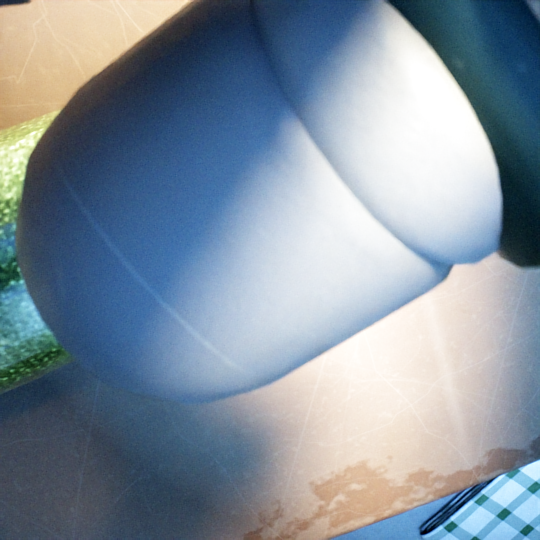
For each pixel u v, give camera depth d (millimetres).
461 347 195
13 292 125
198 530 195
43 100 153
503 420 206
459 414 202
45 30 149
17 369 132
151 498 189
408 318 188
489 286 191
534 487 774
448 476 208
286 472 195
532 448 212
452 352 195
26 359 131
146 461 185
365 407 194
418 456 203
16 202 127
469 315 192
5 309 125
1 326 126
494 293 192
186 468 188
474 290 190
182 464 187
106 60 153
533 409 207
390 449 200
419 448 202
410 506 209
